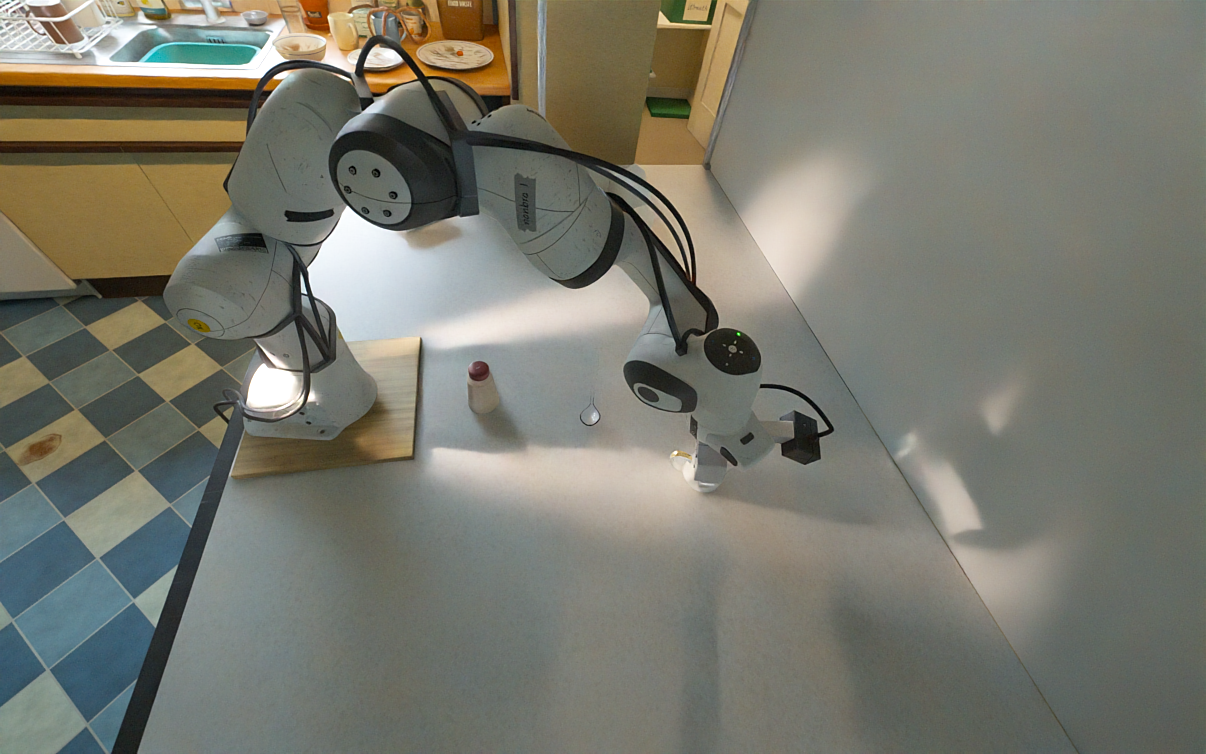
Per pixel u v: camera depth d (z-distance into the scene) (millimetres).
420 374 956
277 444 815
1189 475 524
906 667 701
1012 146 675
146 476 1528
